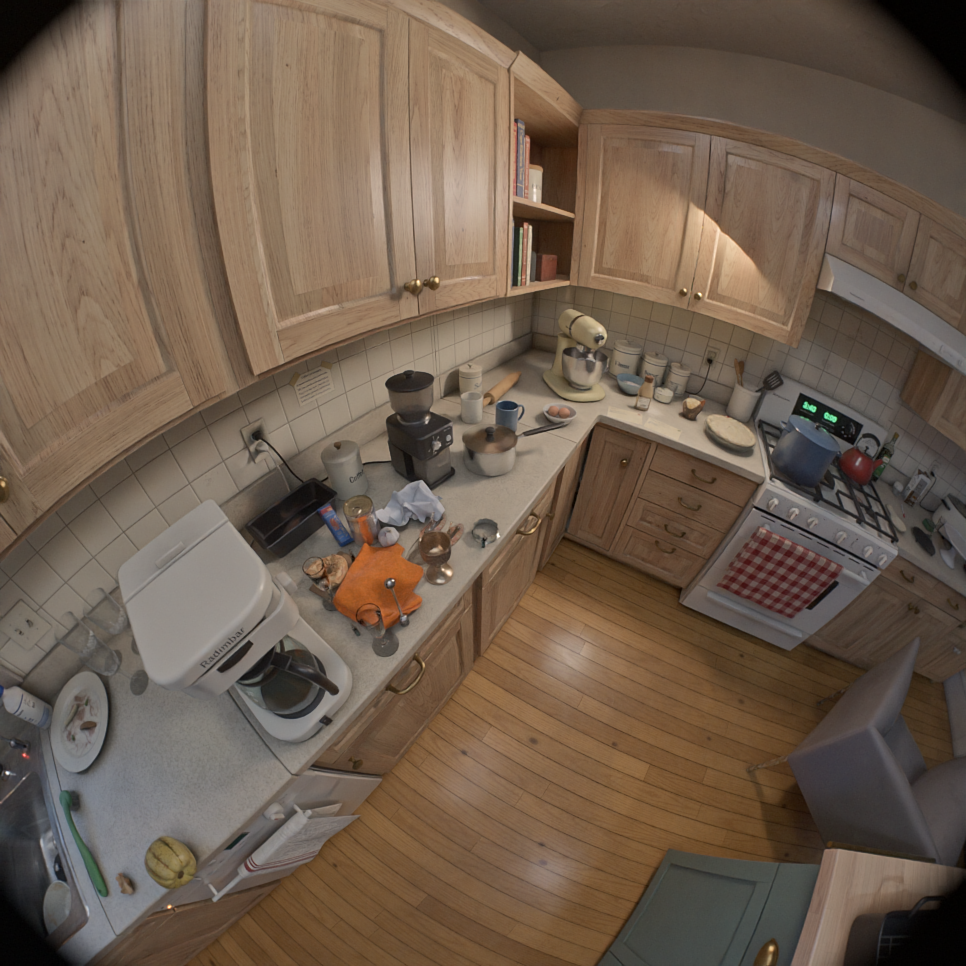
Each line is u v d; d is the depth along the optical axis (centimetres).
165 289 27.1
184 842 22.2
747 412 126.9
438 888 64.4
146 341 28.1
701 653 134.2
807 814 55.1
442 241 64.5
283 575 37.5
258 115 22.5
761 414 127.8
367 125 35.7
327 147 33.7
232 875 30.8
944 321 33.7
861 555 76.5
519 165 74.7
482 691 129.8
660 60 57.0
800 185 52.0
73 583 40.1
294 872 60.8
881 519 78.1
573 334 127.9
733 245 83.4
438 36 29.3
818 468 83.1
